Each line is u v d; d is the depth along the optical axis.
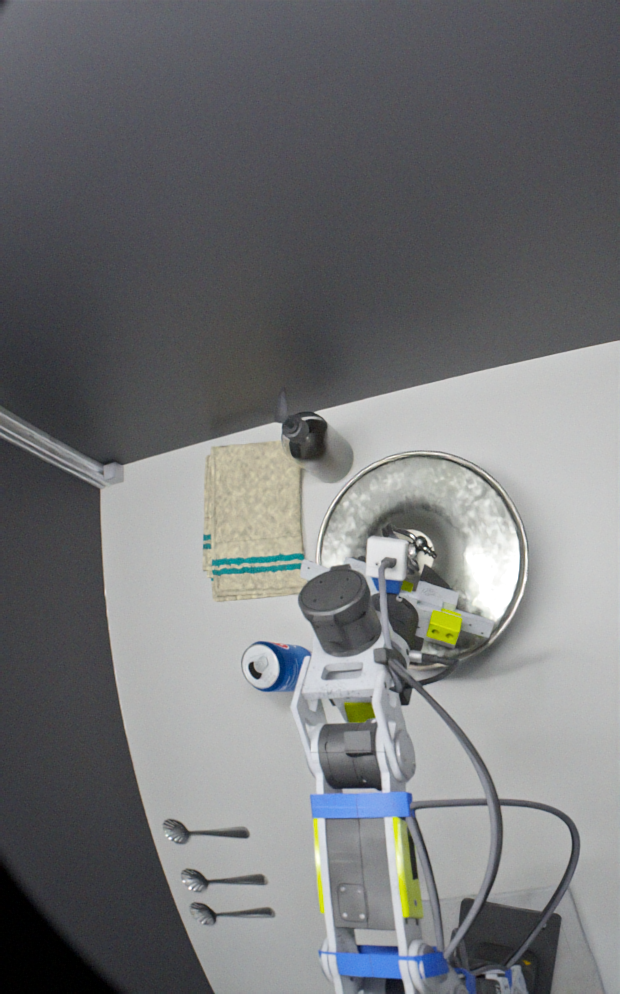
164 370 0.714
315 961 0.674
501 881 0.740
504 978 0.539
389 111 0.482
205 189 0.484
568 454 0.929
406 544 0.615
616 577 0.877
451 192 0.600
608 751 0.804
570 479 0.918
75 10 0.262
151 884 0.648
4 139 0.317
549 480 0.917
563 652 0.845
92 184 0.415
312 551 0.878
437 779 0.785
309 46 0.393
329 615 0.489
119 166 0.414
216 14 0.332
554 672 0.836
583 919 0.724
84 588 0.785
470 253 0.699
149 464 0.912
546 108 0.529
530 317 0.860
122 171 0.420
